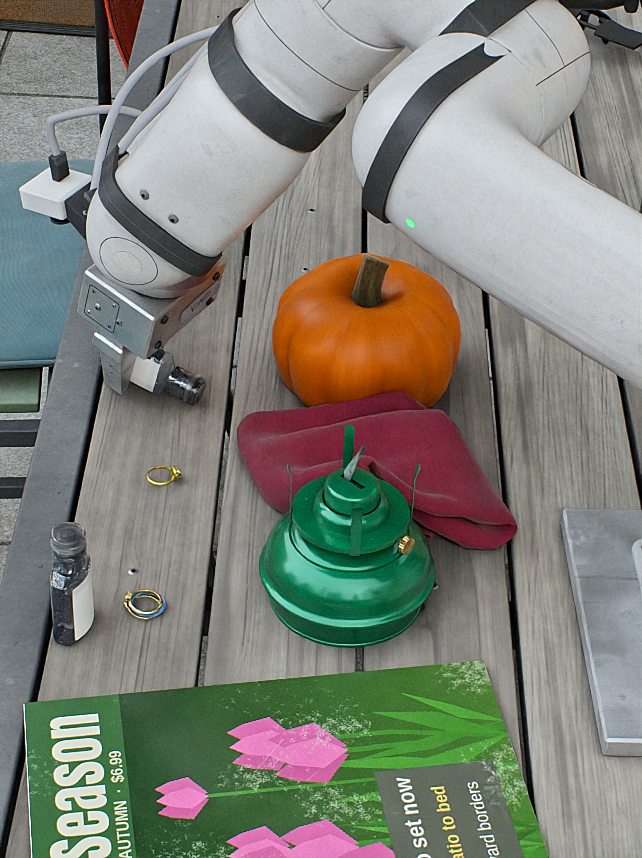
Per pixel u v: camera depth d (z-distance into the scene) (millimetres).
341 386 1184
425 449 1134
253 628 1066
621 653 1041
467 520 1126
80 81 3233
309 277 1224
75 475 1173
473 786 967
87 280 1151
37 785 957
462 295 1361
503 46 895
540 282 845
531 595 1098
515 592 1101
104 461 1186
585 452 1213
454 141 841
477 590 1099
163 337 1169
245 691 1017
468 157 839
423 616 1079
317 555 1041
